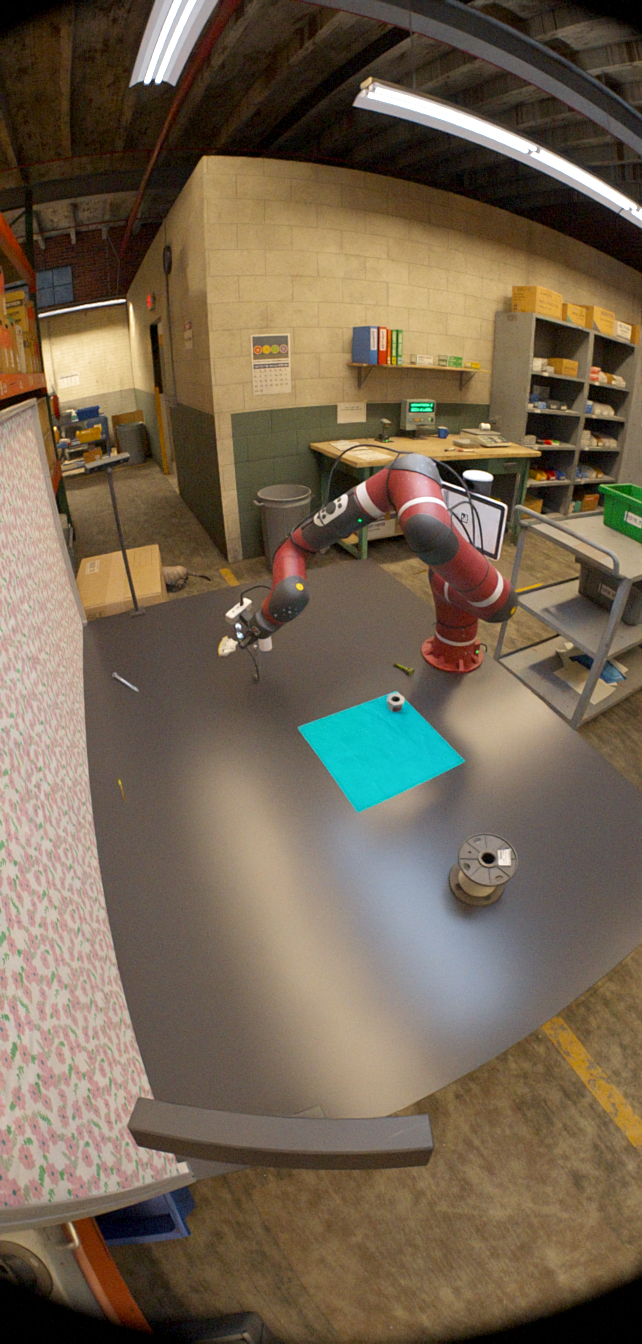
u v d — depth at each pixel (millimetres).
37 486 1270
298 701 1394
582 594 2251
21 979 380
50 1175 199
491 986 718
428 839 1005
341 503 1076
